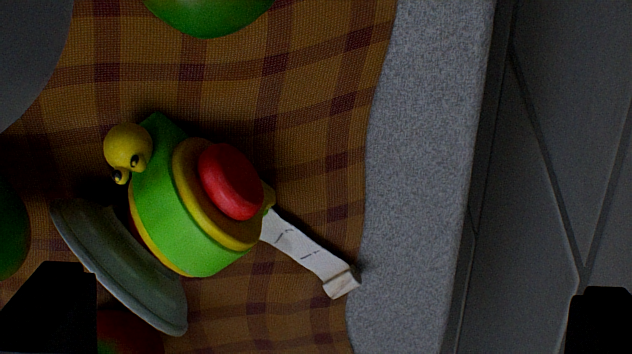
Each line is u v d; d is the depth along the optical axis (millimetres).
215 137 572
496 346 908
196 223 524
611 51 581
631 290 569
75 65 528
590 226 639
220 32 414
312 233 633
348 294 681
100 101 546
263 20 517
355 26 526
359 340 718
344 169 597
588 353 140
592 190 631
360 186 608
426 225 639
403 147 590
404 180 609
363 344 722
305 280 662
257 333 701
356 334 713
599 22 597
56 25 163
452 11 525
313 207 618
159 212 527
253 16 415
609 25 581
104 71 533
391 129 580
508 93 817
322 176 600
